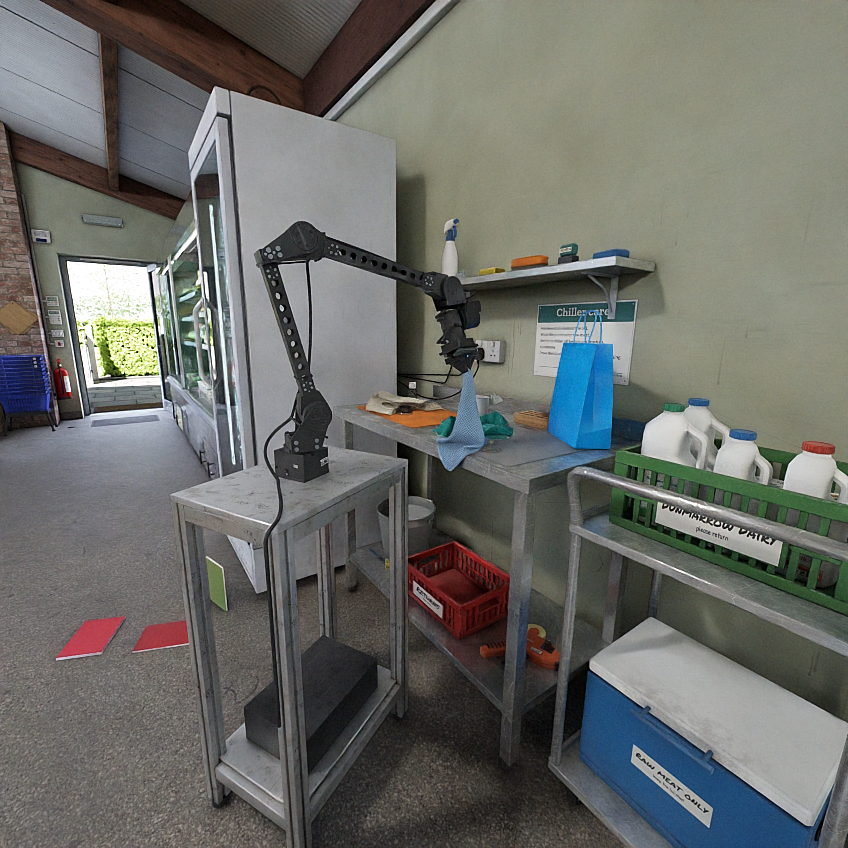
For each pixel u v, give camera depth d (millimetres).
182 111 3644
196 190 2000
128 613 1839
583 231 1406
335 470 1087
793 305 992
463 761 1218
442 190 1961
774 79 974
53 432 5000
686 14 1099
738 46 1020
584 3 1315
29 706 1384
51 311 5391
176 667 1548
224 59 2639
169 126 3950
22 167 5038
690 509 699
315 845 1017
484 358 1811
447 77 1849
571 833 1046
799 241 970
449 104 1858
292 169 1670
